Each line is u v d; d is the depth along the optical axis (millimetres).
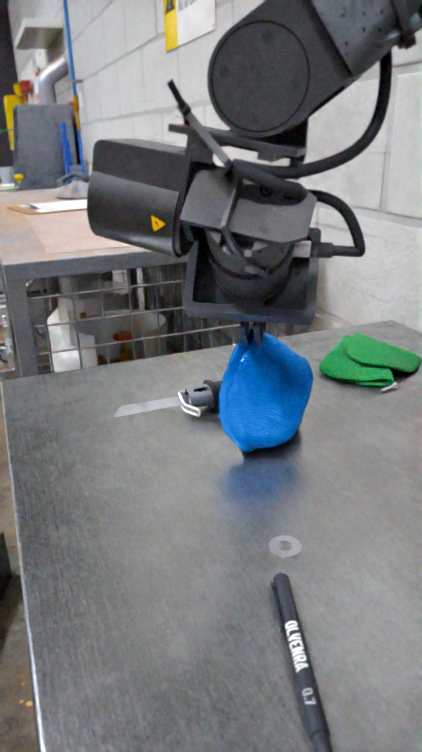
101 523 455
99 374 742
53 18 3678
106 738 292
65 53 3468
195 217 339
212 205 339
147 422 613
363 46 289
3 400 677
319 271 1144
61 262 952
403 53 829
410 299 904
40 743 292
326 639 345
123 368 759
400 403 638
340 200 377
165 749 286
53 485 507
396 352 745
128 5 2072
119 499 484
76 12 2966
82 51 2982
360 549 418
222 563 408
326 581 389
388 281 947
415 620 356
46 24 3345
